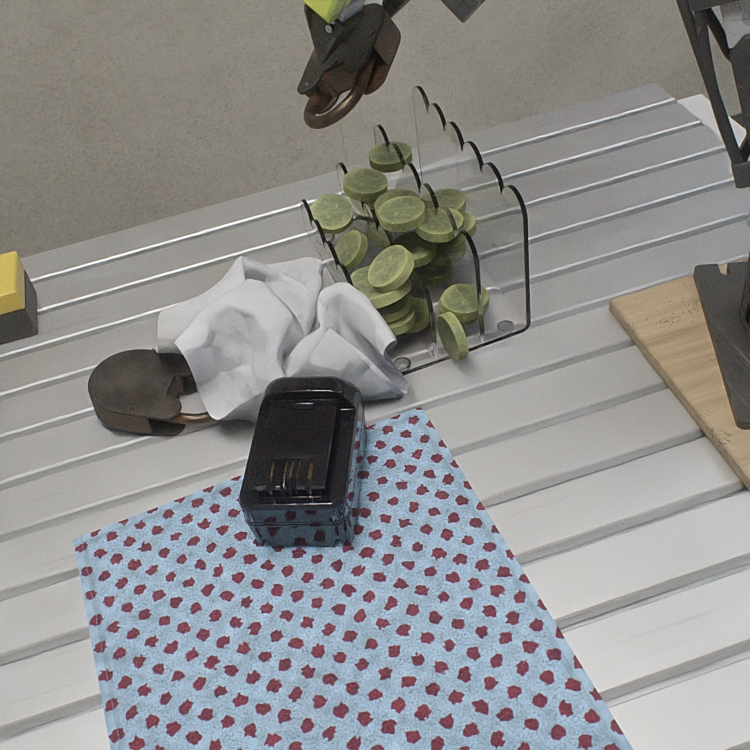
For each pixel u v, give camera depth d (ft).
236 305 2.347
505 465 2.278
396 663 1.926
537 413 2.385
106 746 1.899
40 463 2.505
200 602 2.100
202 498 2.319
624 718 1.793
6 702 2.003
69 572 2.244
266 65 6.264
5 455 2.545
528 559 2.110
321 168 6.893
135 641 2.051
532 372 2.513
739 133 3.186
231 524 2.248
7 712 1.985
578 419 2.351
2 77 5.792
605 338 2.547
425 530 2.156
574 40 6.864
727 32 1.852
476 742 1.785
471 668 1.895
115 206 6.578
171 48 5.998
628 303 2.568
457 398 2.497
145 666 2.003
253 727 1.870
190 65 6.106
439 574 2.066
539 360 2.521
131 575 2.181
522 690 1.847
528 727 1.792
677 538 2.063
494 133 3.388
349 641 1.978
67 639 2.119
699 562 2.012
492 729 1.799
